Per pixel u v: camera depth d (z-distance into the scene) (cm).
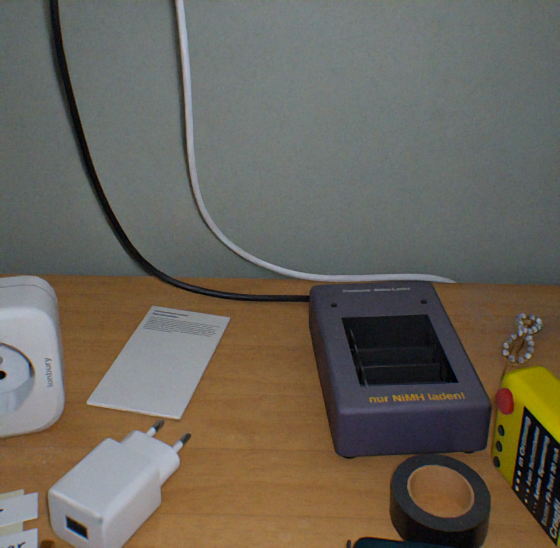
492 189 57.9
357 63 54.3
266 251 60.4
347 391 42.2
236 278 59.2
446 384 42.9
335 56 54.1
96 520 35.7
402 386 42.7
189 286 55.6
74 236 60.2
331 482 41.3
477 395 42.1
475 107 55.4
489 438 44.4
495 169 57.3
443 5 52.7
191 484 41.1
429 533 36.9
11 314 41.0
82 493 36.8
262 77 54.8
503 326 54.0
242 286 58.2
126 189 58.5
